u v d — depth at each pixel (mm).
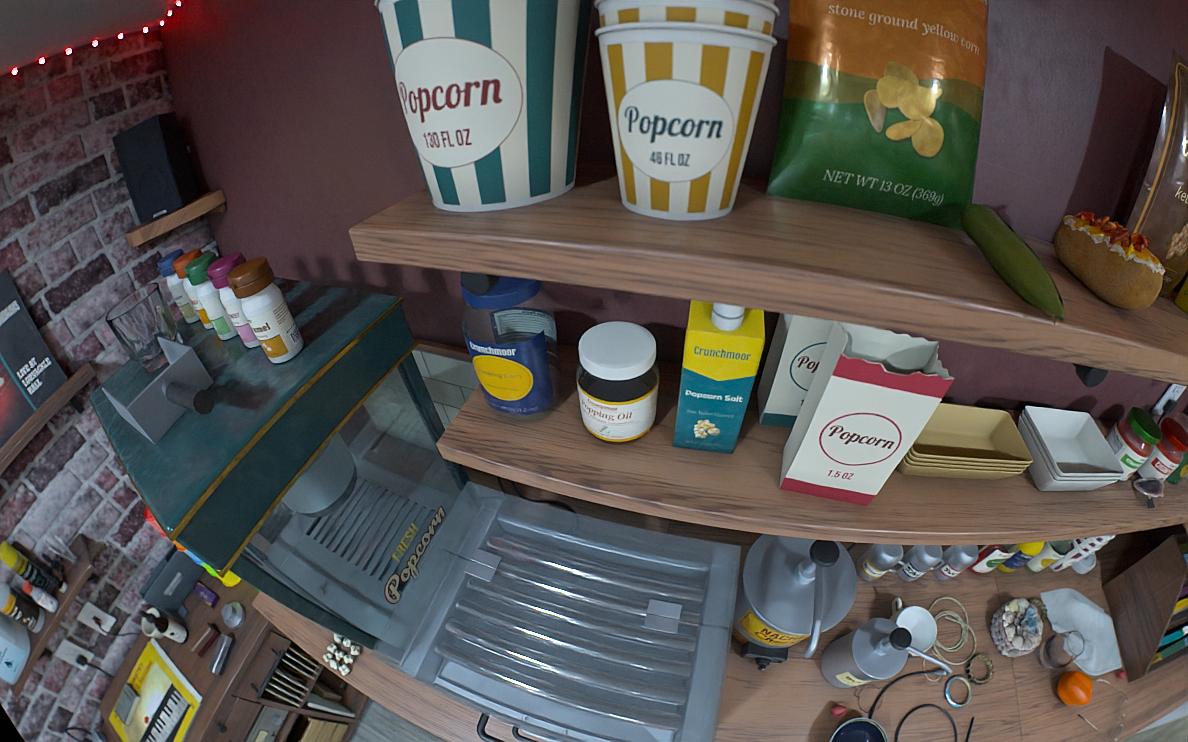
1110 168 259
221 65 441
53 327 302
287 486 296
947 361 481
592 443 470
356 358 393
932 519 360
